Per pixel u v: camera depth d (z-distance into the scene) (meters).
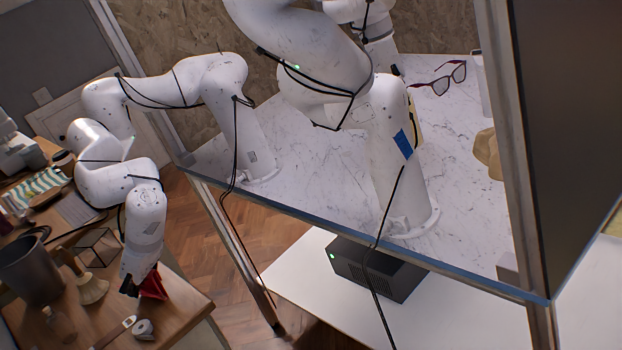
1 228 1.647
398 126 0.870
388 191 0.944
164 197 0.964
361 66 0.768
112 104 1.241
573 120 0.696
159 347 1.065
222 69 1.214
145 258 1.035
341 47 0.721
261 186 1.326
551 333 0.839
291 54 0.694
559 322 1.358
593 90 0.723
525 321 1.394
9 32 2.847
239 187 1.360
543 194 0.676
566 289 1.434
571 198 0.744
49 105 3.041
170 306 1.159
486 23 0.569
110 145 1.088
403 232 0.982
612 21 0.722
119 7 1.414
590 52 0.691
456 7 1.499
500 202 0.977
